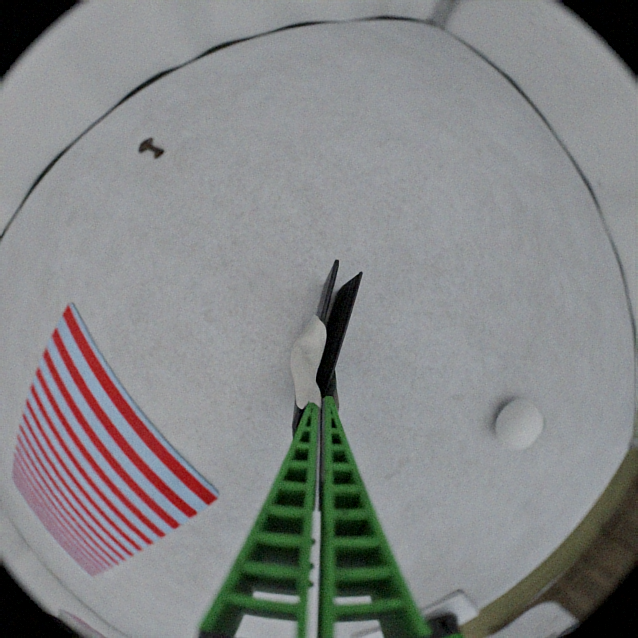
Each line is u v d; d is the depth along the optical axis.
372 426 0.255
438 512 0.256
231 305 0.251
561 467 0.272
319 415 0.113
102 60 0.141
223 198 0.254
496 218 0.272
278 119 0.260
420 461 0.257
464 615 0.236
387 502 0.253
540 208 0.280
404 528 0.253
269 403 0.250
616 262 0.297
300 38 0.269
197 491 0.238
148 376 0.243
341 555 0.053
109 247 0.244
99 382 0.234
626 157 0.152
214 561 0.237
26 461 0.211
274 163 0.258
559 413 0.272
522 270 0.272
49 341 0.229
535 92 0.269
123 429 0.234
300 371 0.141
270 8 0.208
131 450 0.234
